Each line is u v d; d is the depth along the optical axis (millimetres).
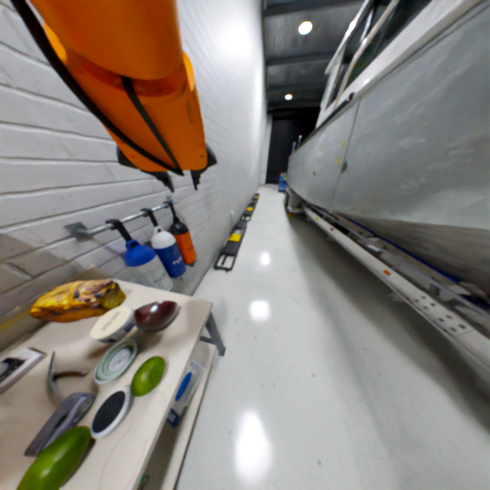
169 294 519
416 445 683
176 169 166
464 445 686
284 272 1776
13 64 324
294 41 3734
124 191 614
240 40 1833
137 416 268
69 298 362
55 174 410
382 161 862
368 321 1232
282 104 7111
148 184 732
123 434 250
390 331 1161
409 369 943
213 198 1647
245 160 3302
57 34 59
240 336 1098
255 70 3040
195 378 652
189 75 96
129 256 593
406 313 1311
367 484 595
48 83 376
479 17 447
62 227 439
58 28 56
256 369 922
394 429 723
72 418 250
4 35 309
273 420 739
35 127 365
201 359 758
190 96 97
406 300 1028
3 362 308
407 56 631
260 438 689
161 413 272
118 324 373
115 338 369
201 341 835
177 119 108
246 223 3046
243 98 2371
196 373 667
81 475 216
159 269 727
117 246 617
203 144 143
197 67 1008
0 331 346
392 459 648
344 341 1085
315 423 734
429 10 715
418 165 698
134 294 515
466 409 790
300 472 615
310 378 890
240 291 1490
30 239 382
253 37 2482
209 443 673
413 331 1166
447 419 757
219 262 1924
